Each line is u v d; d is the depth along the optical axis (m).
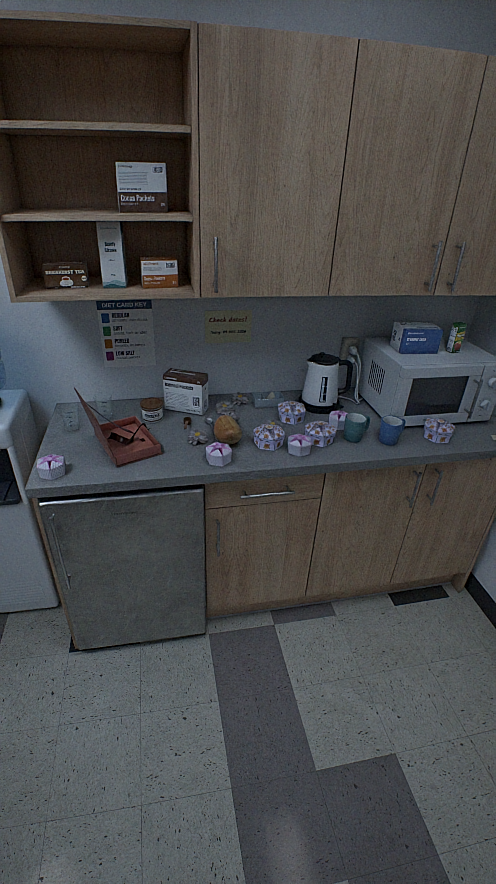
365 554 1.907
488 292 1.645
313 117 1.251
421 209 1.442
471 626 2.036
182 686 1.764
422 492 1.773
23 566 1.875
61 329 1.743
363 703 1.723
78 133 1.310
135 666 1.829
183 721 1.647
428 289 1.554
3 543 1.792
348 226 1.430
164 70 1.353
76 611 1.709
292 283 1.495
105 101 1.367
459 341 1.768
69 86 1.330
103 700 1.703
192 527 1.590
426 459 1.628
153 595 1.739
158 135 1.342
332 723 1.655
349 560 1.908
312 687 1.775
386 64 1.212
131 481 1.438
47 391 1.865
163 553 1.631
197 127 1.214
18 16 1.021
